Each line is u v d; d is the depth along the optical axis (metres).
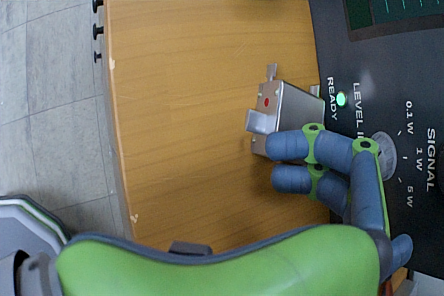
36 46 0.837
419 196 0.154
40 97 0.862
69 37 0.903
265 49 0.224
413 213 0.161
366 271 0.069
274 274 0.065
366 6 0.175
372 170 0.112
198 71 0.199
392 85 0.168
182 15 0.192
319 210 0.260
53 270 0.055
